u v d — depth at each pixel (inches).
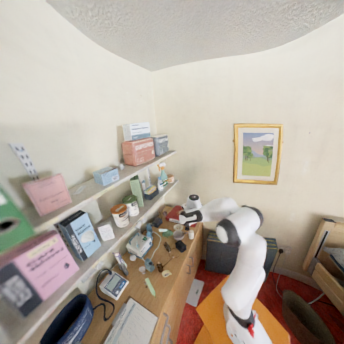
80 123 25.54
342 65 29.09
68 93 22.08
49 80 19.41
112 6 19.46
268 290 48.47
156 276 31.22
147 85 46.46
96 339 21.48
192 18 21.77
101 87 28.98
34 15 18.98
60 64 20.58
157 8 19.77
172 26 23.21
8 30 17.17
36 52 18.50
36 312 15.39
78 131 25.36
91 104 27.34
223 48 31.72
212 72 40.29
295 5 23.02
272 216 47.77
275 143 39.86
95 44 25.71
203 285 53.44
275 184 43.20
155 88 49.44
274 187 44.45
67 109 22.38
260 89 36.60
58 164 21.92
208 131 47.68
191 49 32.39
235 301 17.37
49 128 19.92
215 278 56.80
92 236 21.72
